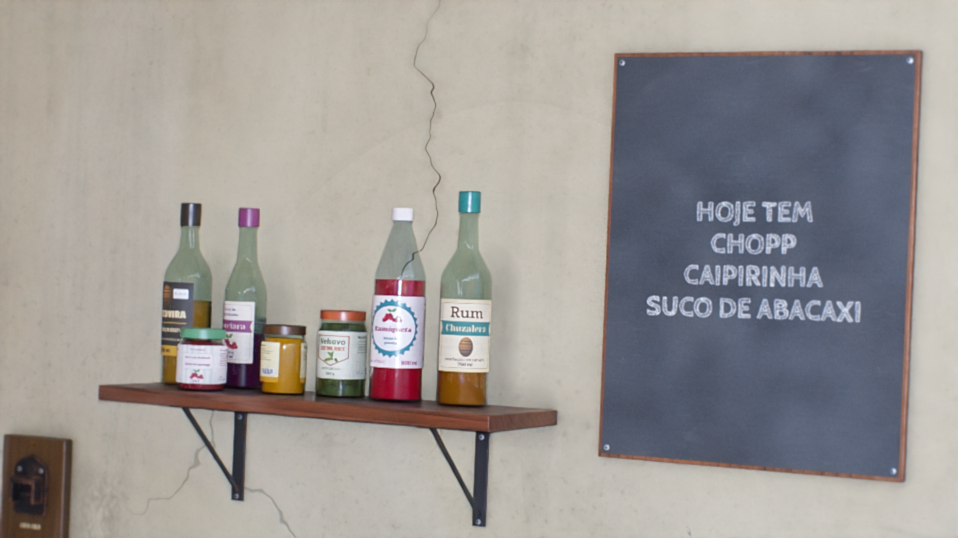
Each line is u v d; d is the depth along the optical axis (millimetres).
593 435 3128
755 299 2998
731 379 3013
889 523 2916
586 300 3136
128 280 3531
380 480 3297
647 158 3079
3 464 3622
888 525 2917
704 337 3033
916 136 2893
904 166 2900
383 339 3160
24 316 3633
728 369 3015
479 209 3149
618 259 3098
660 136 3070
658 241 3069
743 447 3003
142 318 3516
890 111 2910
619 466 3108
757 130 3000
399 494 3281
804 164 2967
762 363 2992
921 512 2895
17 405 3638
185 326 3351
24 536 3598
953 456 2876
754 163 3002
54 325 3602
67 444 3565
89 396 3565
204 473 3453
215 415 3444
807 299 2962
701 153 3040
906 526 2905
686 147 3051
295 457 3371
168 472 3487
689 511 3055
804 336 2963
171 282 3357
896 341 2901
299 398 3175
